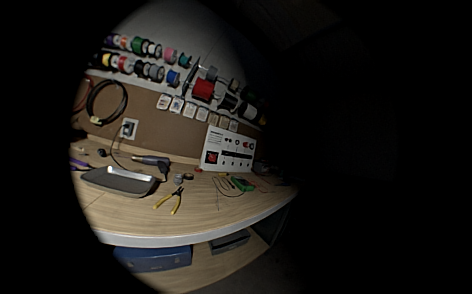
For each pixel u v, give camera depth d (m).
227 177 0.629
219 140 0.757
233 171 0.828
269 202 0.348
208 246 0.471
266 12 0.691
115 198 0.100
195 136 0.764
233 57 0.967
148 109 0.512
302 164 2.164
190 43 0.625
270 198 0.390
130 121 0.441
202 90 0.626
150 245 0.074
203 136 0.807
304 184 0.693
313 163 1.901
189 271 0.221
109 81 0.236
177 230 0.126
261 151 1.283
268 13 0.703
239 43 1.013
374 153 0.678
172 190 0.274
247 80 1.122
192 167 0.656
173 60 0.522
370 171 0.695
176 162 0.653
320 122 1.900
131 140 0.444
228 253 0.438
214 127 0.727
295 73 1.793
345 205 0.937
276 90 1.577
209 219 0.195
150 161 0.390
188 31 0.569
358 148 1.002
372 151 0.720
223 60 0.887
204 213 0.215
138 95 0.445
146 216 0.118
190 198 0.268
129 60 0.269
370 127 0.782
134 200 0.138
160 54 0.454
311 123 2.135
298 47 1.071
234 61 0.981
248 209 0.281
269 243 0.571
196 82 0.574
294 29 0.817
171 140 0.644
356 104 1.045
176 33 0.503
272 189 0.521
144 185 0.207
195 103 0.714
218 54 0.839
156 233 0.094
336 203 1.120
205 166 0.692
